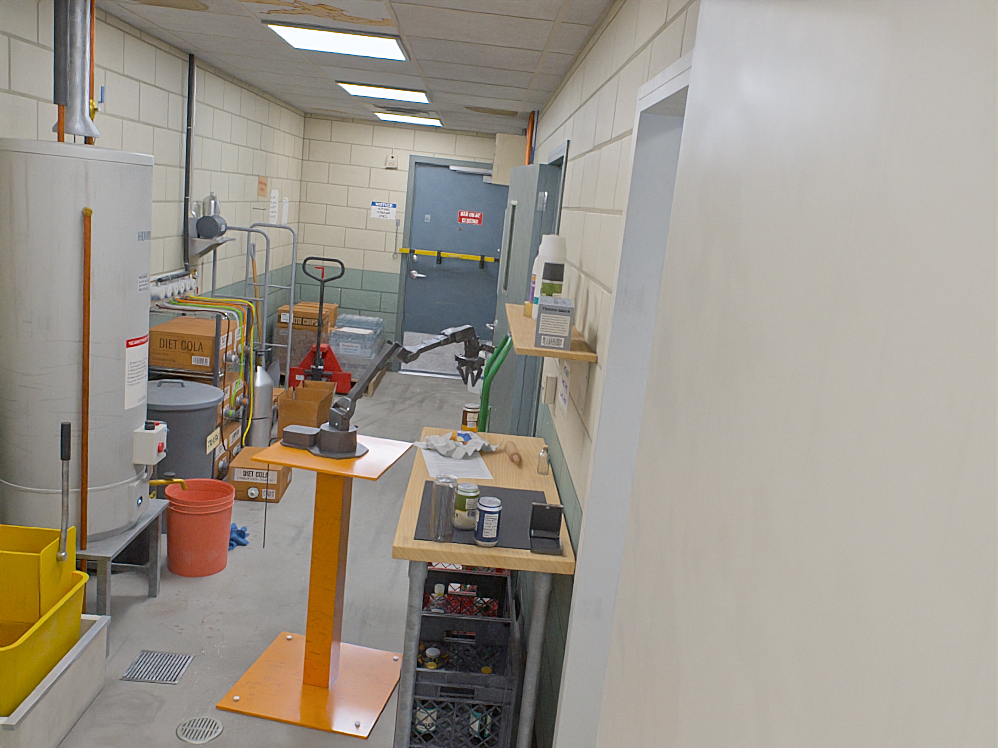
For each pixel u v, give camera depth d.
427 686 2.378
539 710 2.771
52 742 2.585
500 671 2.716
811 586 0.398
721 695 0.509
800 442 0.428
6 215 2.840
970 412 0.286
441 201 8.384
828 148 0.431
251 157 6.424
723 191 0.618
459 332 3.147
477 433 3.330
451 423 6.898
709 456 0.585
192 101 4.911
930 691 0.292
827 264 0.417
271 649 3.279
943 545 0.294
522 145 6.184
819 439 0.406
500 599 3.028
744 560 0.493
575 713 2.230
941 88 0.326
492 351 3.259
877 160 0.374
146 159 3.010
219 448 4.866
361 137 8.178
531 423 4.872
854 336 0.379
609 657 0.867
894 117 0.362
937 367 0.309
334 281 8.438
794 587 0.417
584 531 2.133
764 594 0.456
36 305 2.869
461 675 2.366
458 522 2.319
